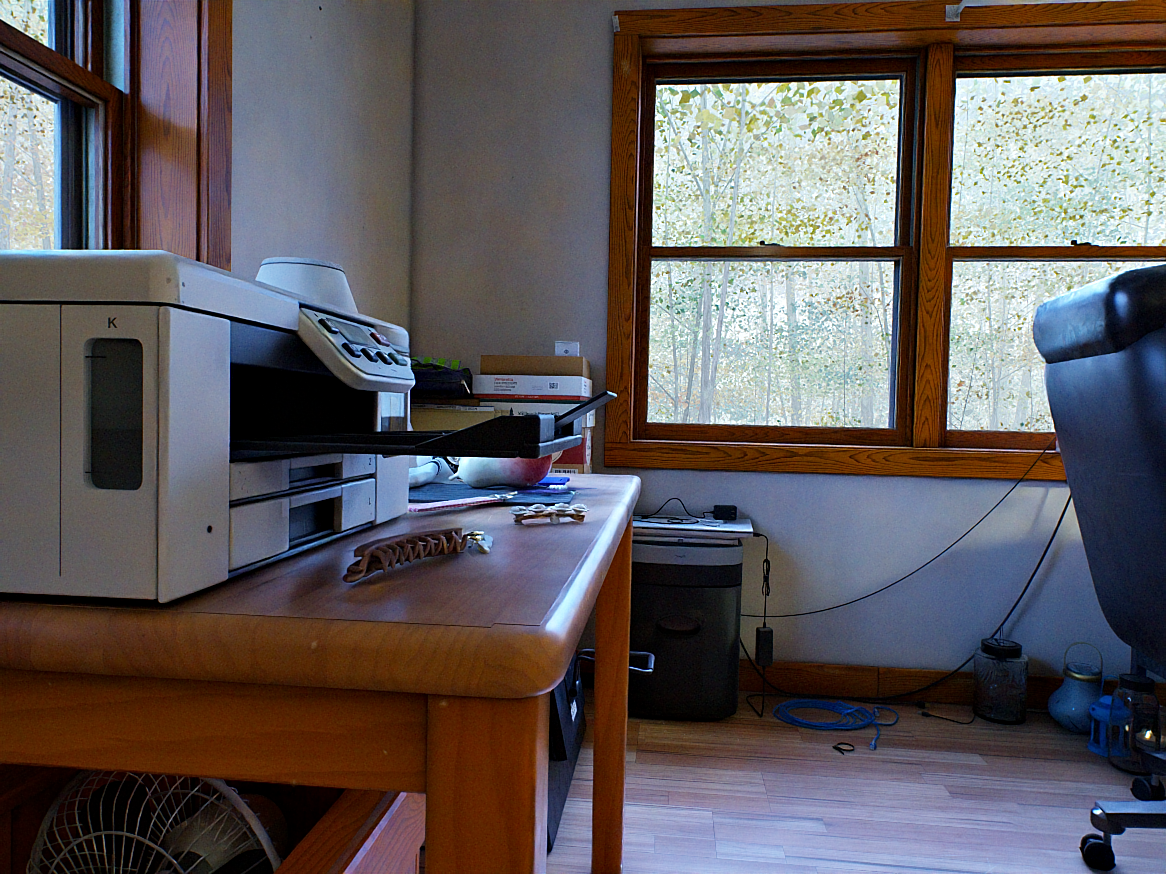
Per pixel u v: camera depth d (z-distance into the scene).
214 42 1.414
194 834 0.777
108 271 0.431
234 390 0.749
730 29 2.396
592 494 1.103
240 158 1.539
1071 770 1.954
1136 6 2.274
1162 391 1.283
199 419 0.459
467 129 2.509
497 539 0.700
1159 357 1.286
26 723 0.469
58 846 0.800
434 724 0.423
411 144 2.516
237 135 1.527
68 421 0.436
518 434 0.482
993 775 1.915
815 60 2.553
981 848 1.587
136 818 0.721
